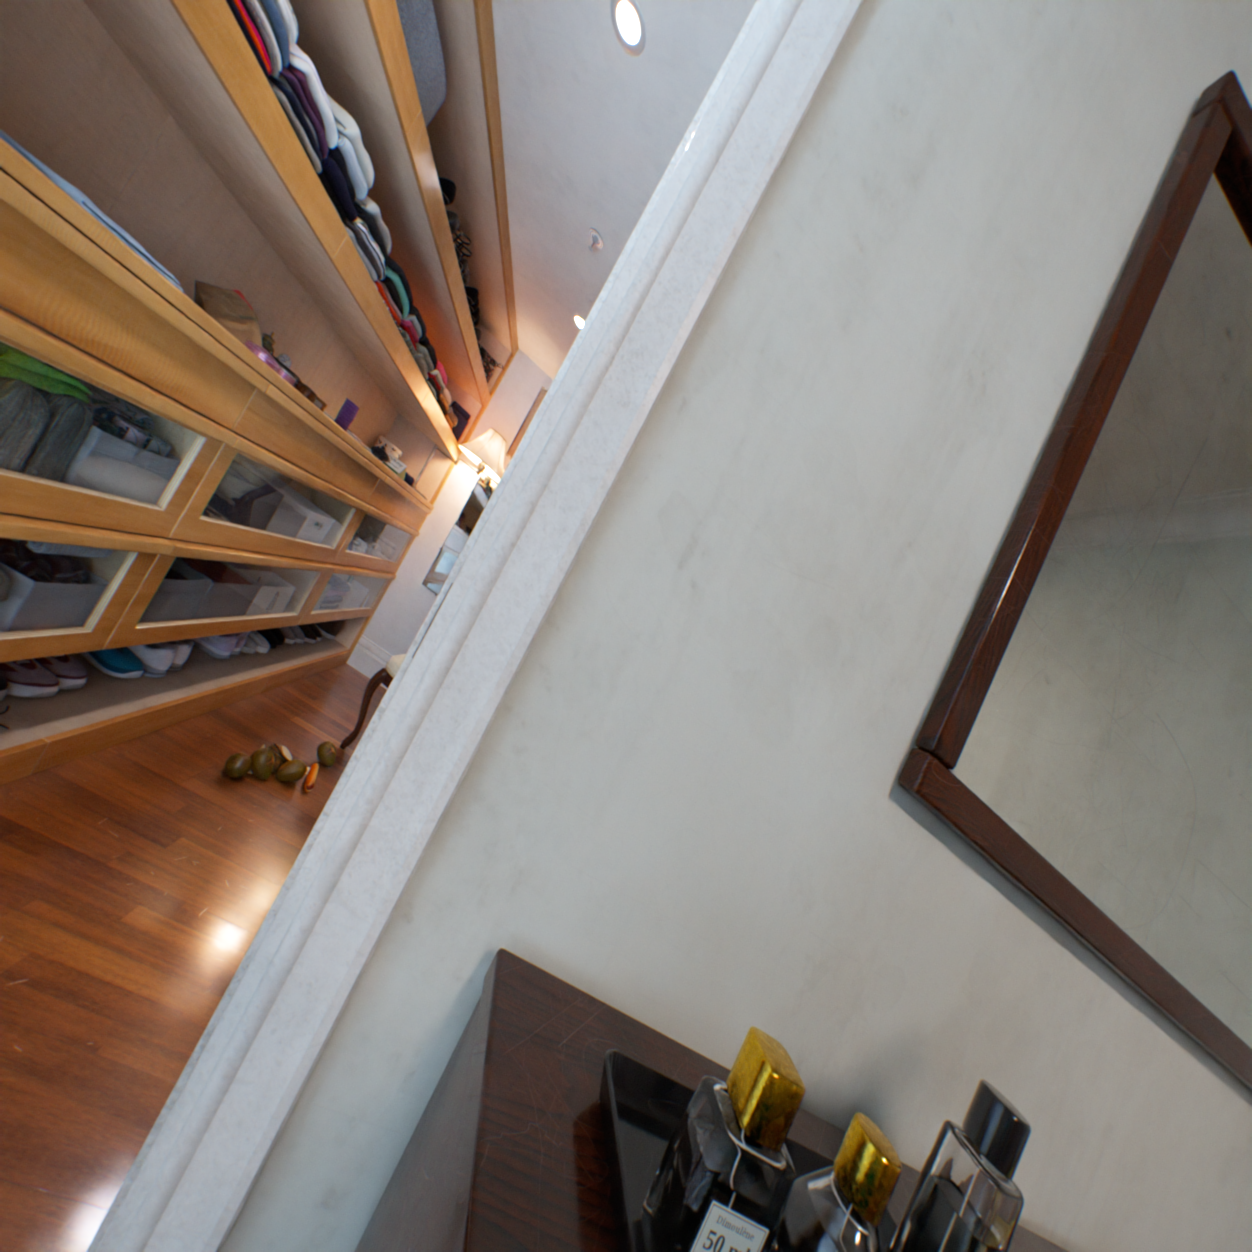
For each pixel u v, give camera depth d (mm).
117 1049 864
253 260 1572
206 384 1102
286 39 923
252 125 918
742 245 374
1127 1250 596
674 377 365
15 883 970
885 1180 233
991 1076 509
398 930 333
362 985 329
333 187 1242
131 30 913
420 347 2073
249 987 309
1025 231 452
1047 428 475
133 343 908
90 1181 723
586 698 361
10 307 718
